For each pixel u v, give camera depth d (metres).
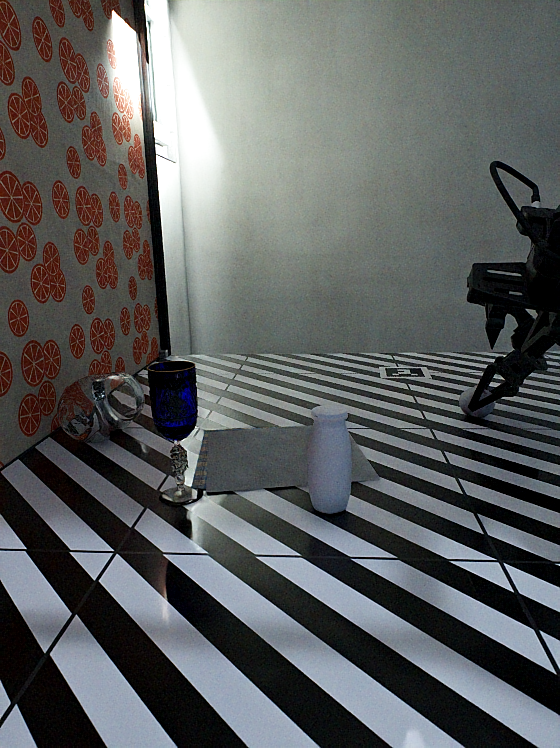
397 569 0.459
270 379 1.087
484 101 1.874
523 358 0.725
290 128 1.952
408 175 1.952
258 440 0.755
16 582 0.456
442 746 0.299
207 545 0.503
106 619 0.408
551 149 1.890
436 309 2.053
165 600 0.428
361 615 0.404
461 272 2.013
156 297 1.297
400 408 0.883
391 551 0.485
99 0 0.984
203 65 1.931
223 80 1.936
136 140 1.169
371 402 0.919
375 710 0.323
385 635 0.384
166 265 1.852
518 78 1.849
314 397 0.957
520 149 1.899
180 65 1.938
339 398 0.947
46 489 0.627
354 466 0.661
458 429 0.781
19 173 0.726
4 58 0.694
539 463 0.659
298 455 0.699
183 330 2.057
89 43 0.942
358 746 0.301
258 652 0.371
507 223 1.959
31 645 0.384
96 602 0.428
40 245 0.778
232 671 0.355
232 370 1.170
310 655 0.367
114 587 0.446
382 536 0.510
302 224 2.026
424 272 2.025
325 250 2.040
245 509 0.568
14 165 0.715
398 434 0.768
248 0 1.870
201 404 0.935
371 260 2.033
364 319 2.086
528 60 1.833
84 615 0.413
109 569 0.470
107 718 0.323
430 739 0.304
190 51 1.924
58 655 0.374
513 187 1.929
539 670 0.349
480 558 0.471
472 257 1.997
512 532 0.510
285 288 2.087
